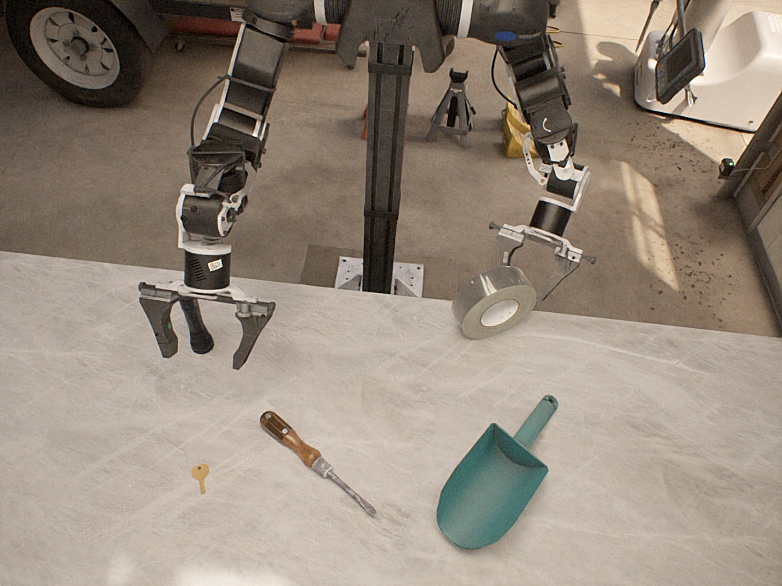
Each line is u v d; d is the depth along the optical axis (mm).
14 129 2411
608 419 942
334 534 810
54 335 981
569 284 2063
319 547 799
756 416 961
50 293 1033
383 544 806
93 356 961
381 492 850
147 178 2276
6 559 768
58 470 843
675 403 967
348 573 781
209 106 2580
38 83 2614
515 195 2334
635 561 810
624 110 2739
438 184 2348
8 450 857
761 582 803
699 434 935
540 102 967
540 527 832
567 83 2852
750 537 839
